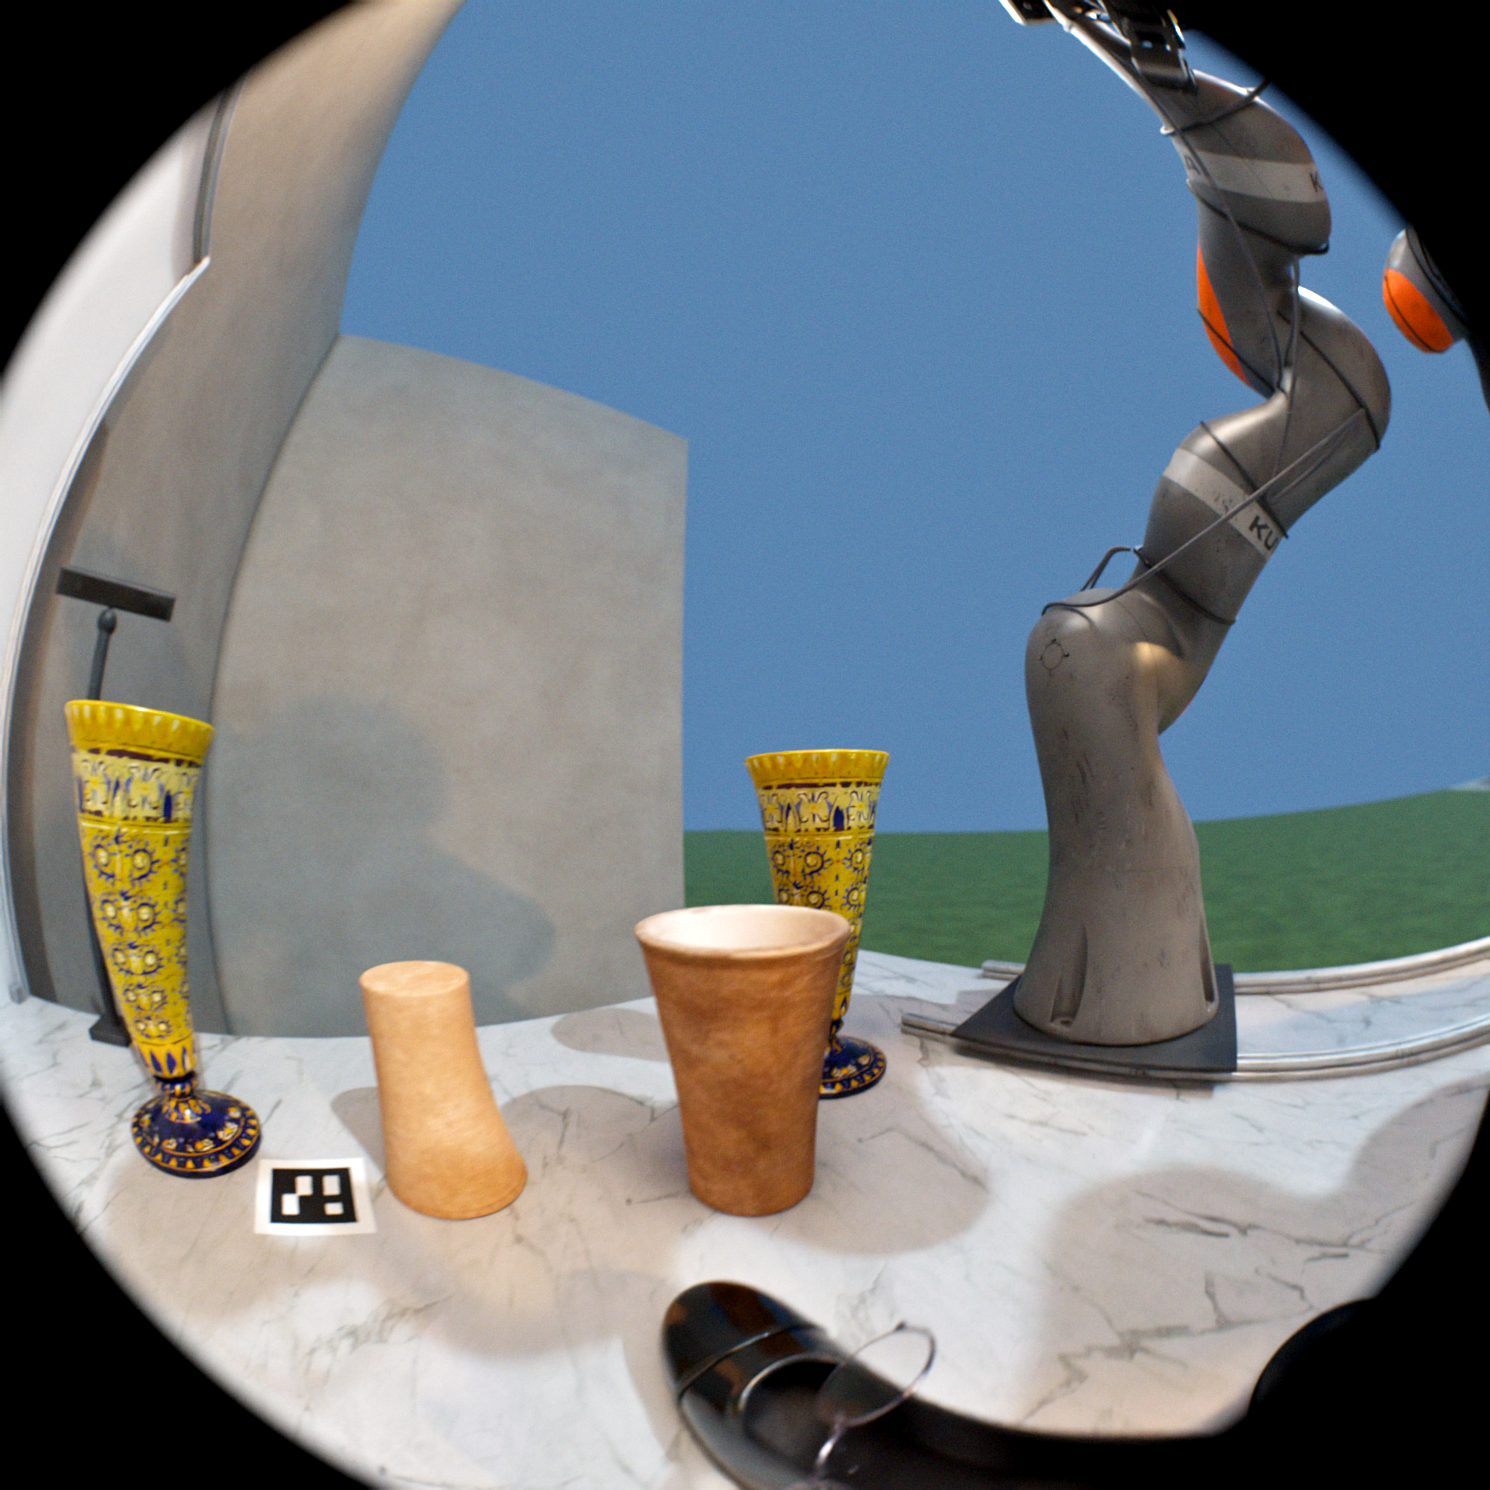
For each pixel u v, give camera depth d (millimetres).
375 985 221
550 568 1907
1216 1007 317
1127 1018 330
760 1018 235
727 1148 235
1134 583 330
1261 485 245
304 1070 287
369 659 1421
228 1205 93
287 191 287
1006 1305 123
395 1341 73
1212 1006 315
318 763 1277
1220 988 360
